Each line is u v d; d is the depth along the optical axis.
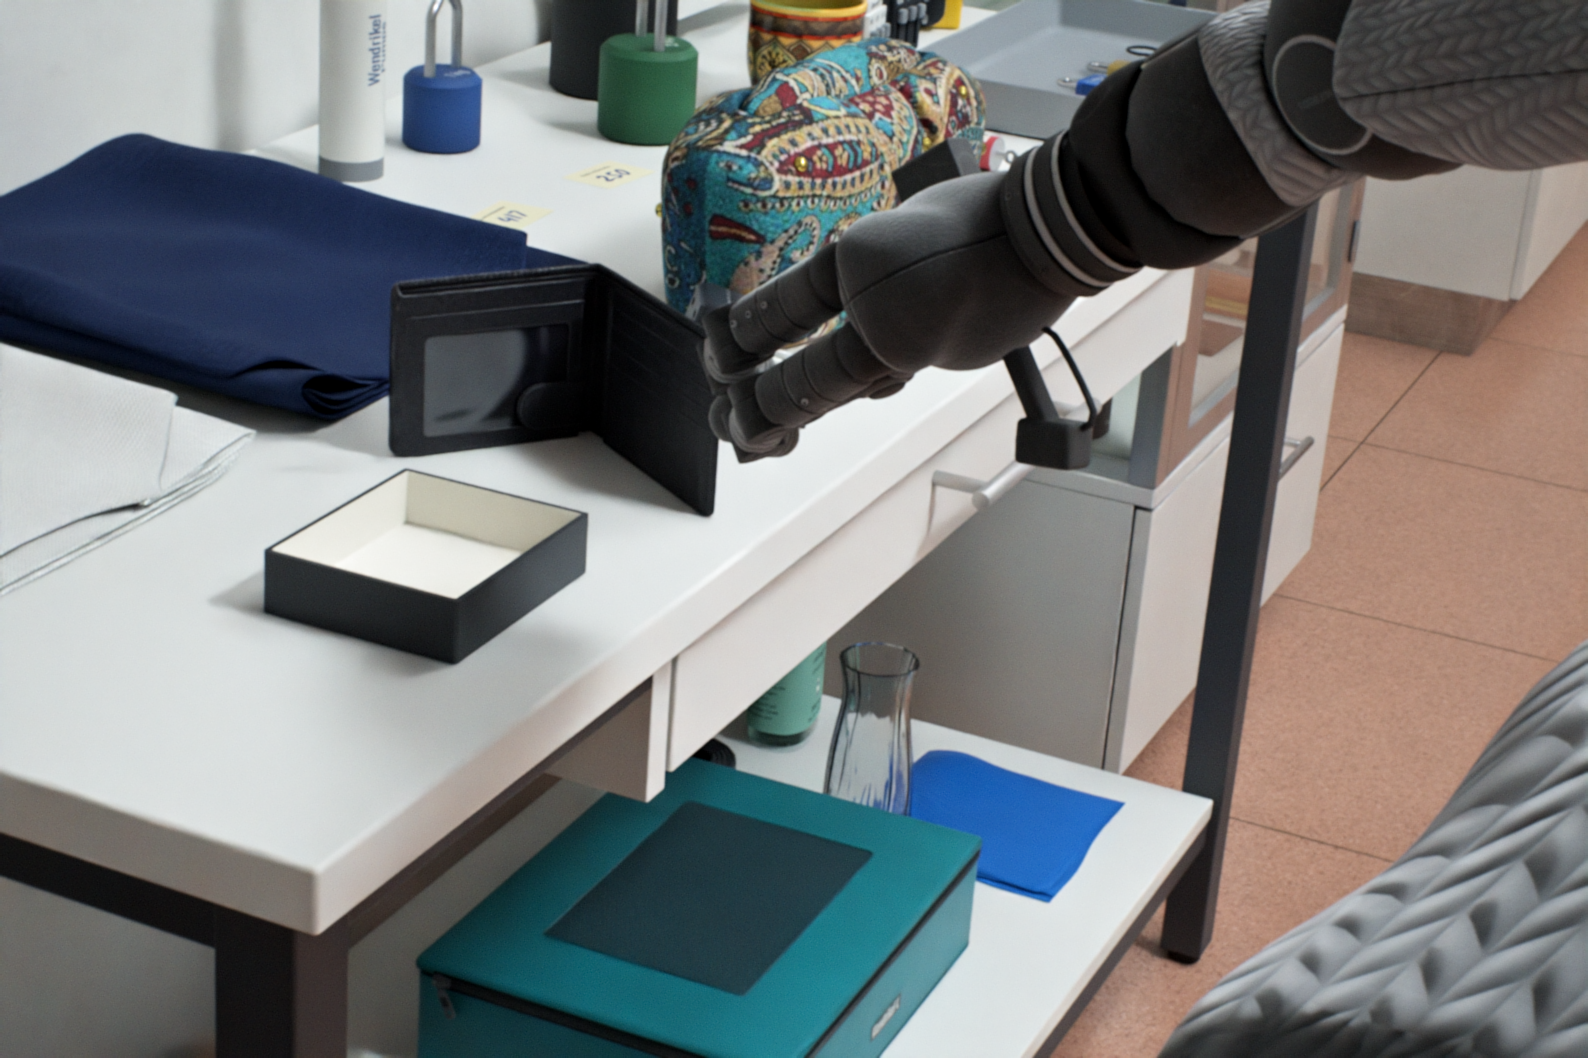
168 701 1.204
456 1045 2.119
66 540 1.336
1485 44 0.848
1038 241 1.051
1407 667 3.376
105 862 1.131
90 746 1.162
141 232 1.733
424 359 1.458
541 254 1.740
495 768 1.200
